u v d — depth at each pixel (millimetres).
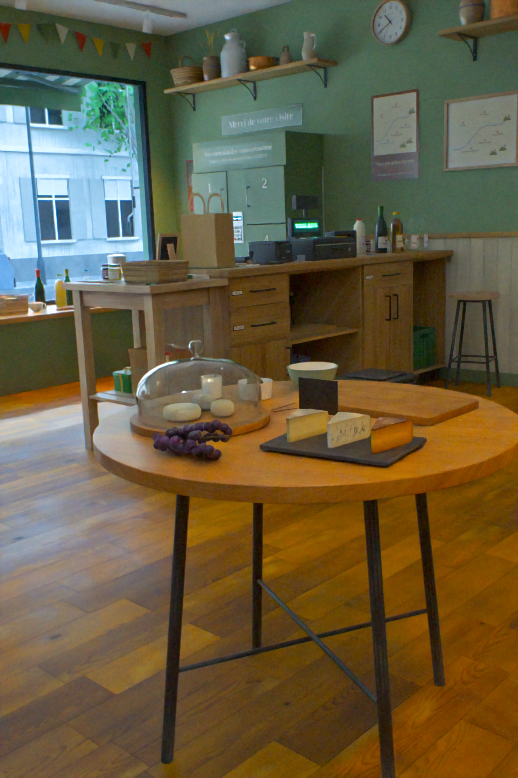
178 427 1633
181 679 2074
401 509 3237
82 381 4207
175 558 1674
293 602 2474
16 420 5019
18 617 2440
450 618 2341
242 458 1463
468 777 1673
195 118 7101
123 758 1772
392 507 3263
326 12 5992
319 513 3225
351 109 5991
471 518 3114
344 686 2017
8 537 3087
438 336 5759
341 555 2811
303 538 2975
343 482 1308
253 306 4226
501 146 5252
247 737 1829
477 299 5129
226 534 3039
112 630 2340
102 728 1881
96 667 2145
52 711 1955
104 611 2459
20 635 2330
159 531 3093
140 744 1818
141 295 3779
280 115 6448
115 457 1499
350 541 2931
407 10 5514
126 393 4210
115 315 6428
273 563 2764
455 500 3319
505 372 5507
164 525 3154
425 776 1680
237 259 4754
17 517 3301
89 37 6603
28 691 2044
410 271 5274
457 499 3330
